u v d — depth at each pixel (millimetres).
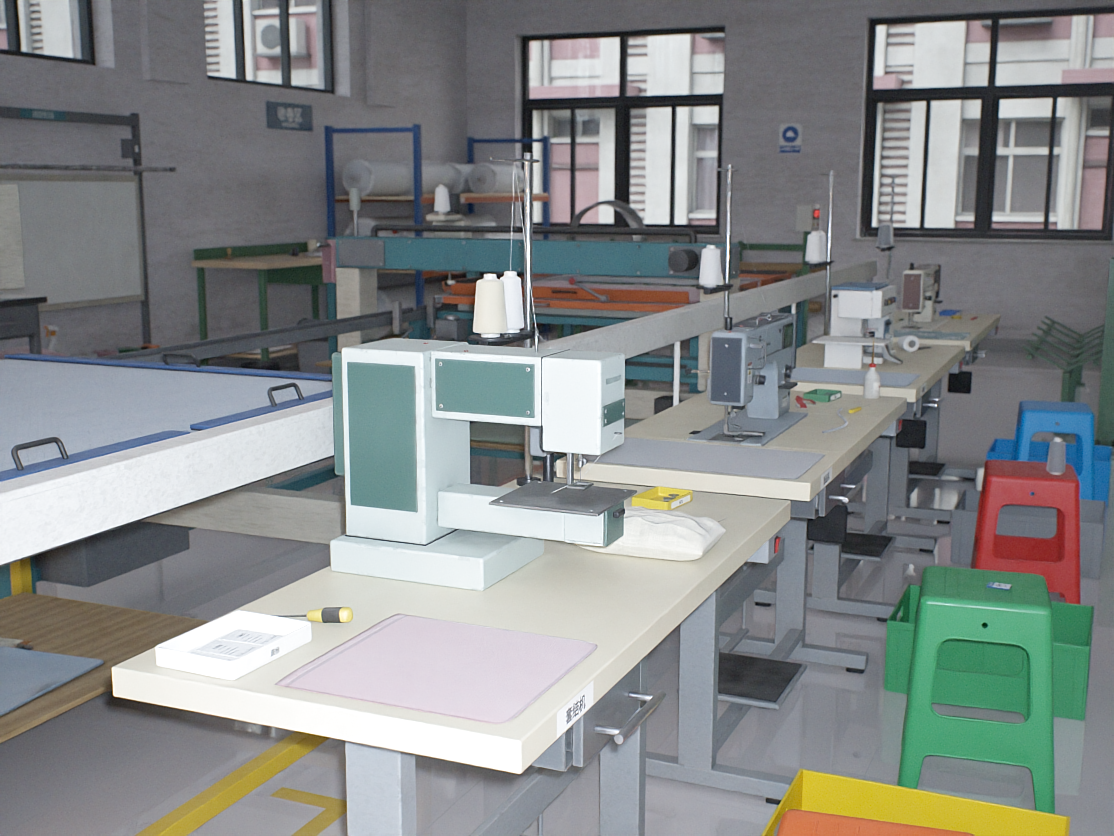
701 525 2109
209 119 9089
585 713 1600
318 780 3033
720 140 11757
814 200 11362
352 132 10182
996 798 2957
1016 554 4415
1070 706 3390
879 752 3193
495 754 1416
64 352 8009
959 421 7723
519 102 12395
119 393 3102
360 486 2001
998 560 4137
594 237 12215
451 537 2022
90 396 3064
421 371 1930
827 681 3649
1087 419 5275
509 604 1860
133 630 3495
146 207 8576
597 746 1647
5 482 1528
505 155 12438
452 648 1670
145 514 1691
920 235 11201
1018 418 5513
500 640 1700
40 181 7565
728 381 3030
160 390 3138
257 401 2964
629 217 9079
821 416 3398
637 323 3335
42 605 3702
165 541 4361
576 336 3040
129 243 8263
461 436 2056
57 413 2850
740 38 11393
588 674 1593
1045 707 2842
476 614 1816
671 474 2744
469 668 1601
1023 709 3156
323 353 8471
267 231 9781
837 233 11329
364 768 1662
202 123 9024
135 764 3117
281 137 9858
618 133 12115
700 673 2943
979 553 4153
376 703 1499
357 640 1696
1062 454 4110
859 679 3665
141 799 2940
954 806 2521
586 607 1847
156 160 8631
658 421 3319
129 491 1659
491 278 2377
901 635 3534
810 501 2831
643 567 2043
